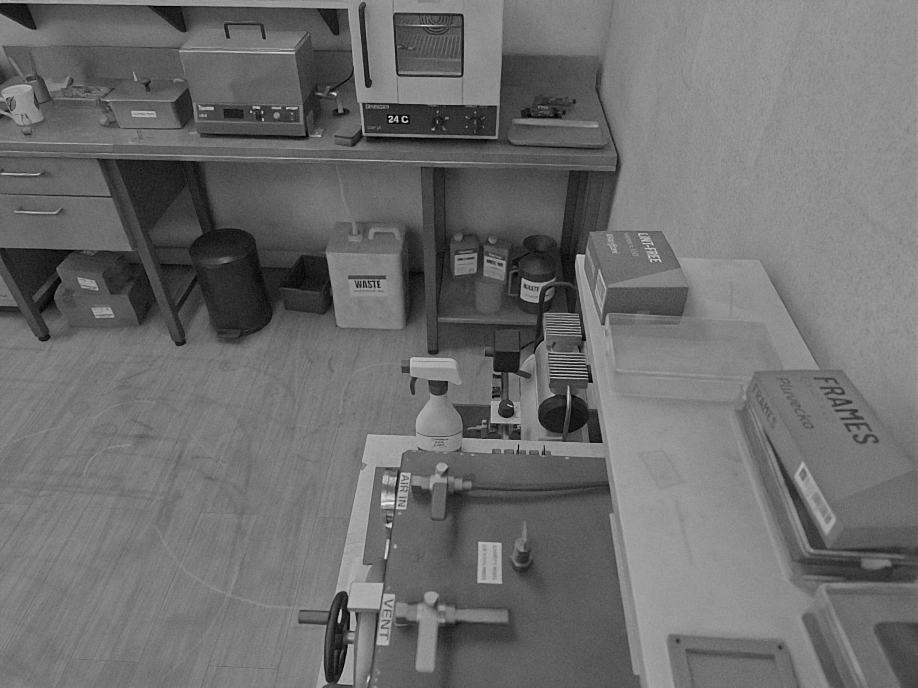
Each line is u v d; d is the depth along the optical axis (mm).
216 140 2010
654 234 855
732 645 492
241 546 1898
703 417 687
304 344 2587
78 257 2558
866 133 703
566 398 1383
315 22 2306
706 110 1220
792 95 877
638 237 848
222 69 1902
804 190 836
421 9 1710
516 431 1712
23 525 1949
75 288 2553
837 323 748
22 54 2394
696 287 866
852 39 737
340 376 2447
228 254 2402
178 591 1792
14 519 1965
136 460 2139
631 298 775
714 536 578
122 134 2042
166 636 1697
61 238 2231
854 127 727
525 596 639
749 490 616
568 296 2568
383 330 2656
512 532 694
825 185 784
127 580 1816
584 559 670
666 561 559
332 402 2344
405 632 611
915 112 624
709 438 665
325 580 1818
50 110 2189
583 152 1955
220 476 2091
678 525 586
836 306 751
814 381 609
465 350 2564
